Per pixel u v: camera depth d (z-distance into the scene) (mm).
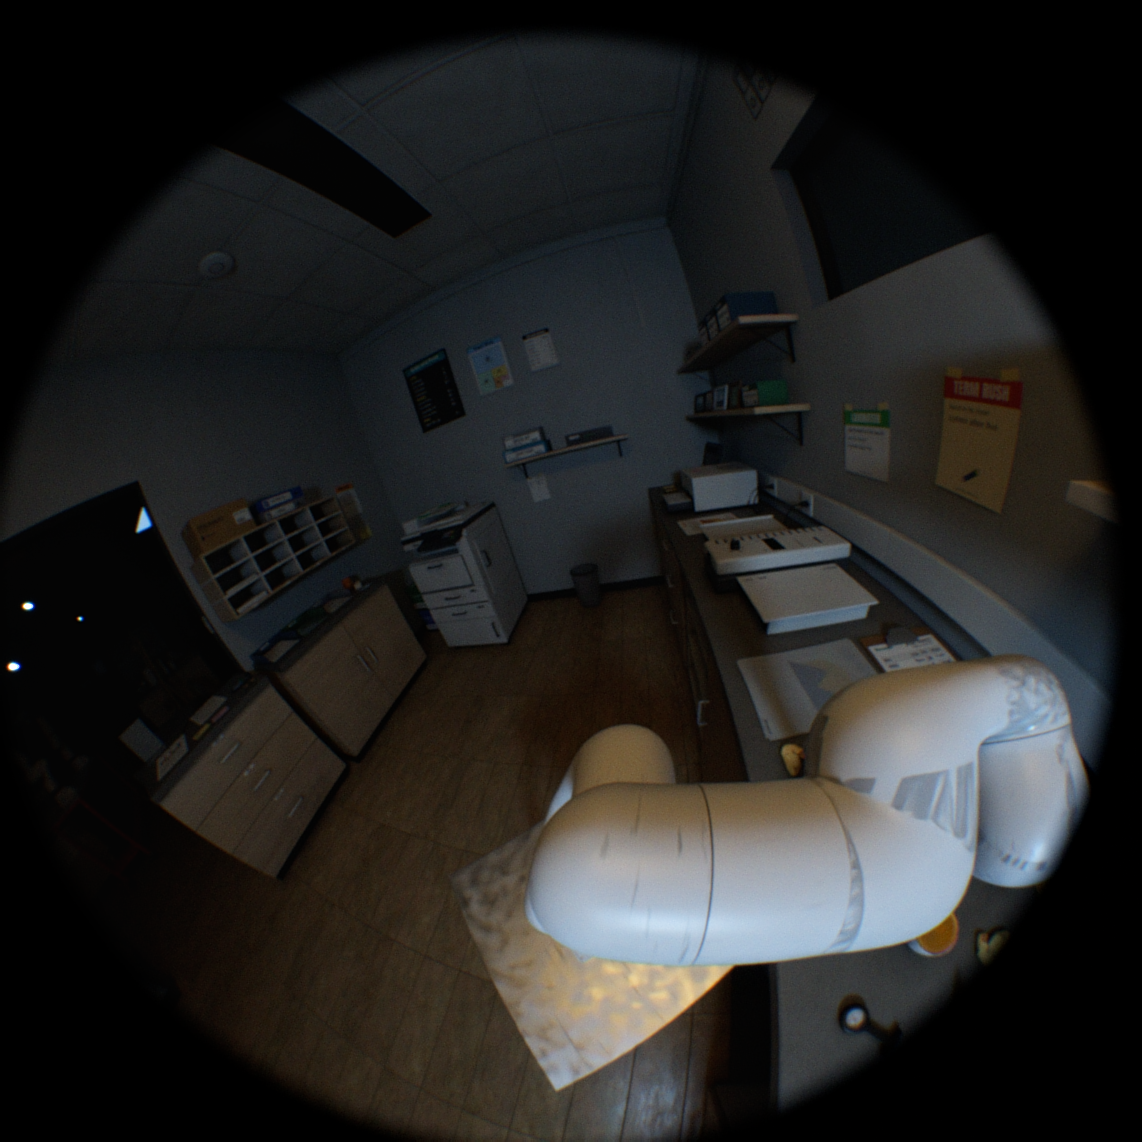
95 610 3107
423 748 1733
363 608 1923
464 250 1316
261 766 1061
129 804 981
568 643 2341
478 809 1304
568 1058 156
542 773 1424
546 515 2604
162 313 494
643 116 398
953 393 257
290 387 1659
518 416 2205
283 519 1533
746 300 743
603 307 1662
